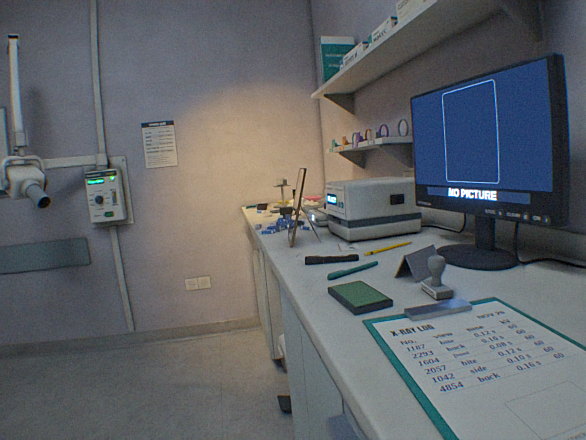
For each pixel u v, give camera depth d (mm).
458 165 719
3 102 1809
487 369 326
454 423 260
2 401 1502
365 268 726
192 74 2055
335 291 579
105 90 1950
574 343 339
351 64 1181
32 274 1973
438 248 787
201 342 2187
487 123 623
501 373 315
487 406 272
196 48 2039
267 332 1783
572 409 243
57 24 1825
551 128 491
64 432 1319
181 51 2022
